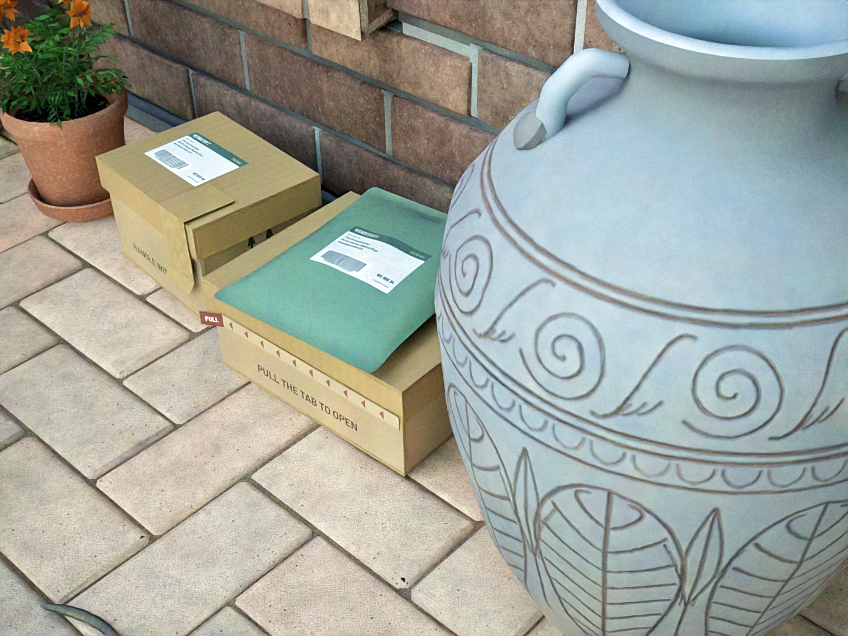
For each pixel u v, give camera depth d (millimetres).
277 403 1091
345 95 1219
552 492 659
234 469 1019
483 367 657
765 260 570
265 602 899
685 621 717
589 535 664
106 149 1316
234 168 1191
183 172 1186
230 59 1338
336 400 1020
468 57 1079
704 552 643
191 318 1200
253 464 1025
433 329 1000
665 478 604
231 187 1160
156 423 1067
